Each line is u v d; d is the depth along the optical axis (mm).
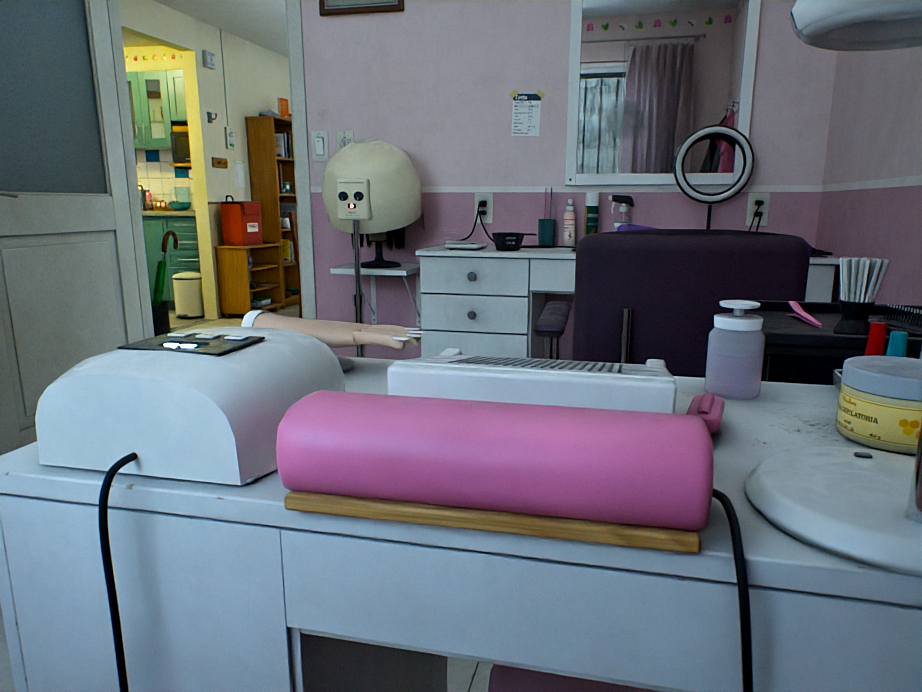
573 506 442
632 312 1397
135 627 567
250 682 551
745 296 1350
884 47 565
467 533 474
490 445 448
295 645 539
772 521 469
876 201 1799
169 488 530
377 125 2659
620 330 1409
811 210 2367
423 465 456
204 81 5430
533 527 451
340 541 501
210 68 5466
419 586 494
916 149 1560
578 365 648
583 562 458
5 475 562
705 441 432
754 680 449
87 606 574
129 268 3004
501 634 486
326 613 518
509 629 484
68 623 584
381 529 489
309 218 2797
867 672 430
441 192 2658
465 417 468
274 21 5342
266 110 6342
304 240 2823
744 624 421
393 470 462
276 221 6149
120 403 538
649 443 433
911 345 863
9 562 584
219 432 522
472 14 2488
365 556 499
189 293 5715
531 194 2578
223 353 572
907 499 456
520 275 2256
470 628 491
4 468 568
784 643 438
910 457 543
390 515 472
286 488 530
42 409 557
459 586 486
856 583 418
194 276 5716
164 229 5956
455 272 2306
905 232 1594
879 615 420
